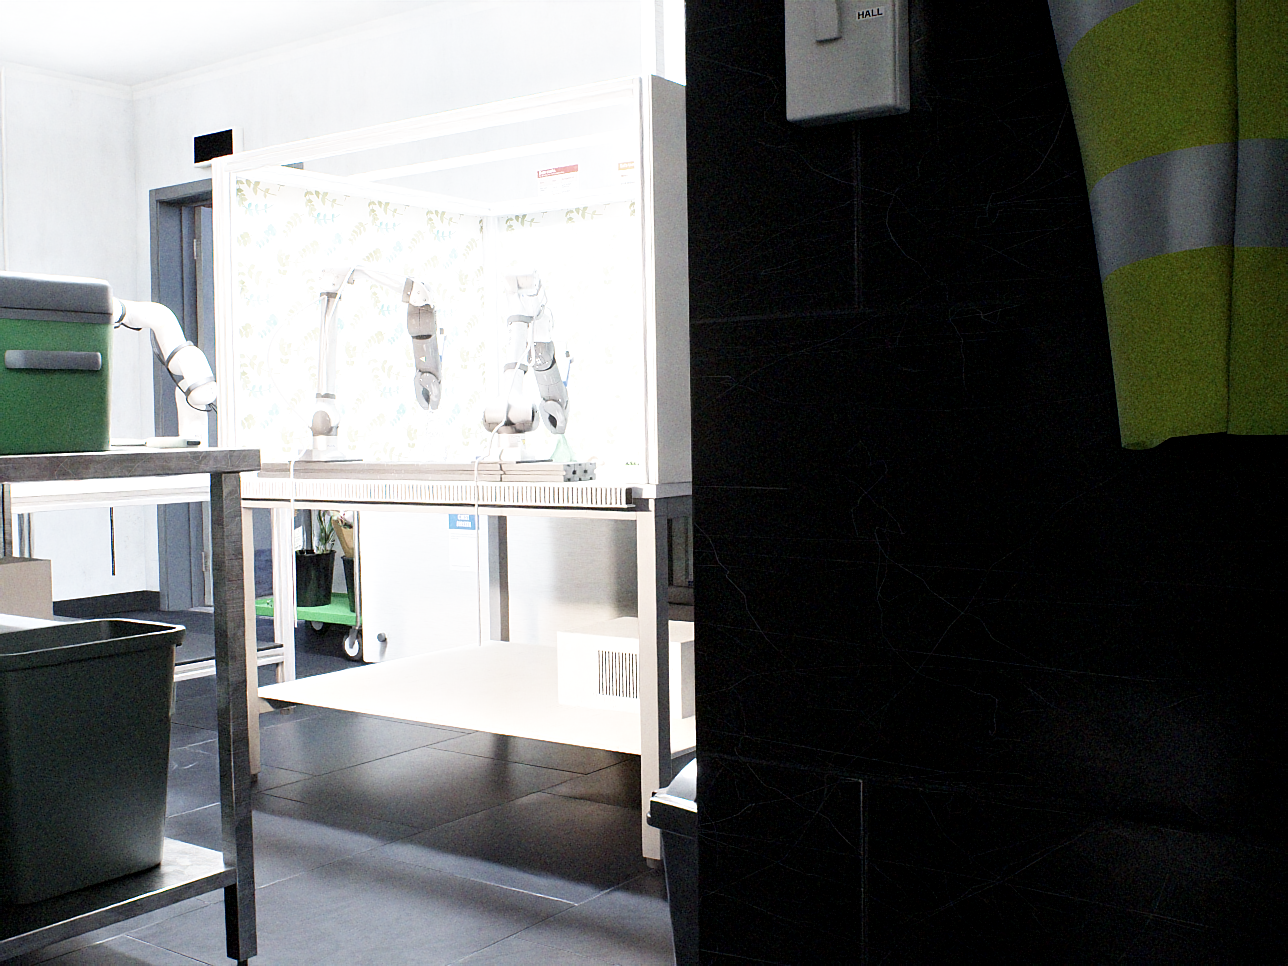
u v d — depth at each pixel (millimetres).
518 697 3534
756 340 926
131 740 2237
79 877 2175
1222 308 664
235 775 2298
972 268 836
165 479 4088
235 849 2300
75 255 6851
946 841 860
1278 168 634
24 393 2033
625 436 4216
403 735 4170
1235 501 753
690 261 953
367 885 2801
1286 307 647
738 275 931
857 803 896
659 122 2826
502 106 3025
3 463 1944
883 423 875
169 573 7089
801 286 904
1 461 1941
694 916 1780
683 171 2901
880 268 871
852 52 847
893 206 864
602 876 2839
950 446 849
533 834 3140
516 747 3995
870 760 889
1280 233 640
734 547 942
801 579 913
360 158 6149
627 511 2889
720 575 950
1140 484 783
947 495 851
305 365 3852
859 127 879
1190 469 767
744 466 935
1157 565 779
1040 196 810
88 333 2119
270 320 3748
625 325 4199
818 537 904
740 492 938
